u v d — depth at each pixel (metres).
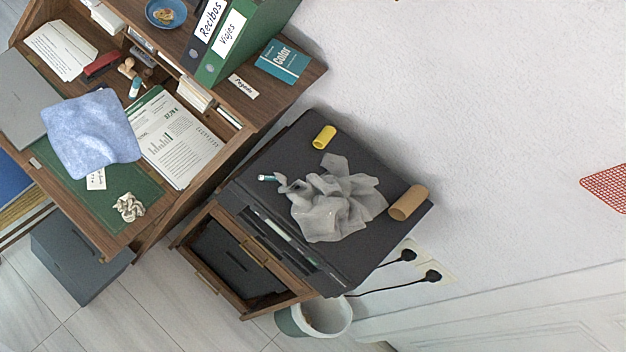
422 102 1.237
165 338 2.107
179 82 1.663
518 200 1.205
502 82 1.072
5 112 1.614
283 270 1.612
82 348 2.102
